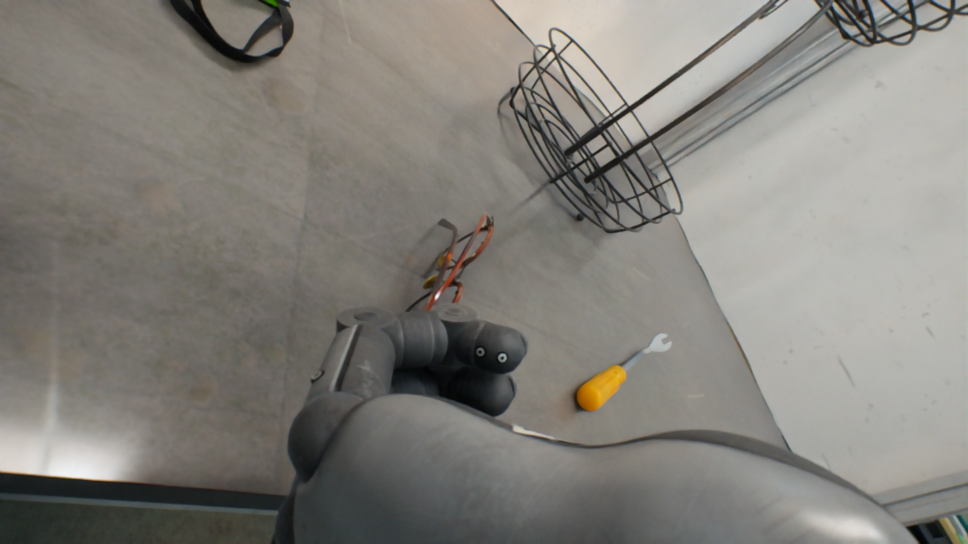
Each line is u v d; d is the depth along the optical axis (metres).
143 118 0.241
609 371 0.437
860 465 0.774
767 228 0.994
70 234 0.192
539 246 0.504
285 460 0.209
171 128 0.250
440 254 0.368
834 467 0.796
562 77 0.994
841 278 0.883
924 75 0.910
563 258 0.534
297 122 0.324
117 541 0.754
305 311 0.254
